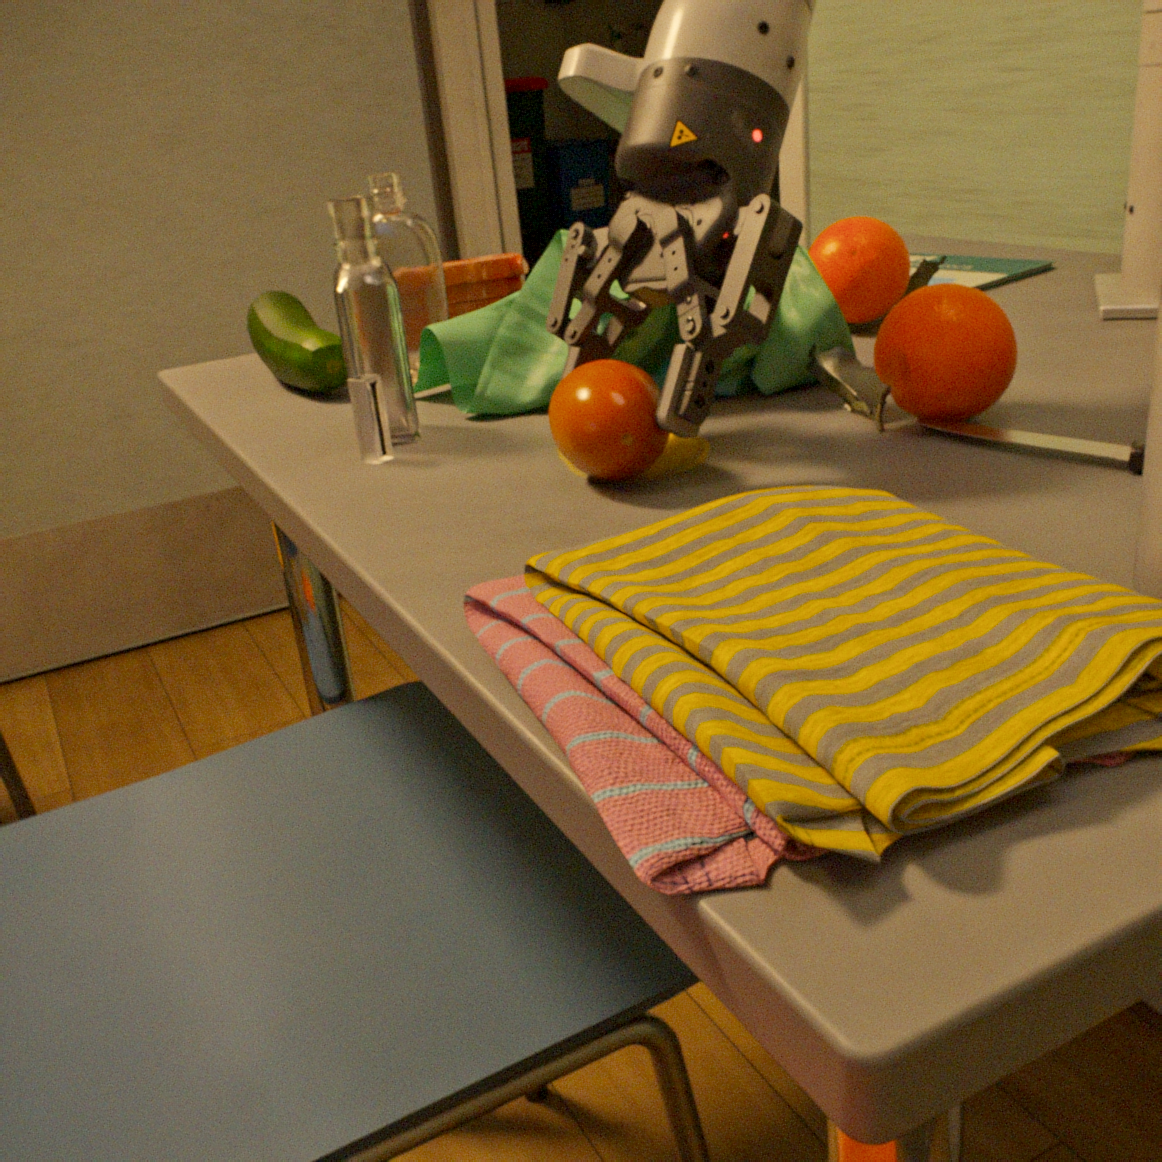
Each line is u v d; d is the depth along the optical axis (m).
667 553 0.414
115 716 2.001
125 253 2.014
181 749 1.877
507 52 5.558
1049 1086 1.128
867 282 0.771
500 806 0.831
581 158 5.231
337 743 0.918
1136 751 0.317
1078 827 0.291
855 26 1.234
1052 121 1.051
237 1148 0.576
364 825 0.830
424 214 2.221
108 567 2.163
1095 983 0.257
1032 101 1.064
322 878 0.785
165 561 2.206
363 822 0.833
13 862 0.815
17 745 1.939
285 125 2.064
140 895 0.787
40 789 1.804
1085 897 0.267
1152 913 0.262
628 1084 1.177
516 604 0.408
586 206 5.318
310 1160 0.561
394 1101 0.588
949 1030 0.238
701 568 0.403
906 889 0.276
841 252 0.773
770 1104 1.139
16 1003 0.699
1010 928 0.260
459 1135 1.139
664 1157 1.095
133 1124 0.600
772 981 0.254
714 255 0.546
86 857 0.821
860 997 0.246
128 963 0.728
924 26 1.152
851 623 0.359
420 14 2.219
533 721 0.363
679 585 0.392
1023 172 1.093
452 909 0.736
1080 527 0.463
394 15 2.088
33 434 2.038
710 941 0.276
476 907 0.733
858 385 0.628
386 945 0.714
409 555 0.502
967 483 0.520
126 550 2.168
